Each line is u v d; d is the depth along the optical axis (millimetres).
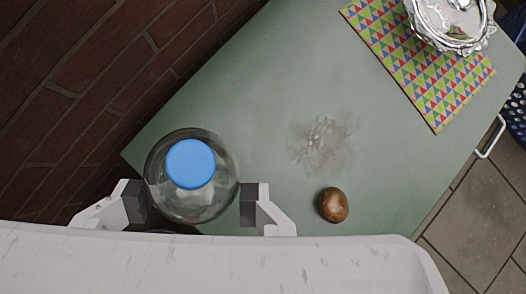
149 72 461
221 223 515
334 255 108
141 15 334
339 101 543
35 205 443
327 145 536
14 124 278
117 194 148
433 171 547
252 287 96
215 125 525
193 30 475
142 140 515
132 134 597
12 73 232
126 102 471
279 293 95
